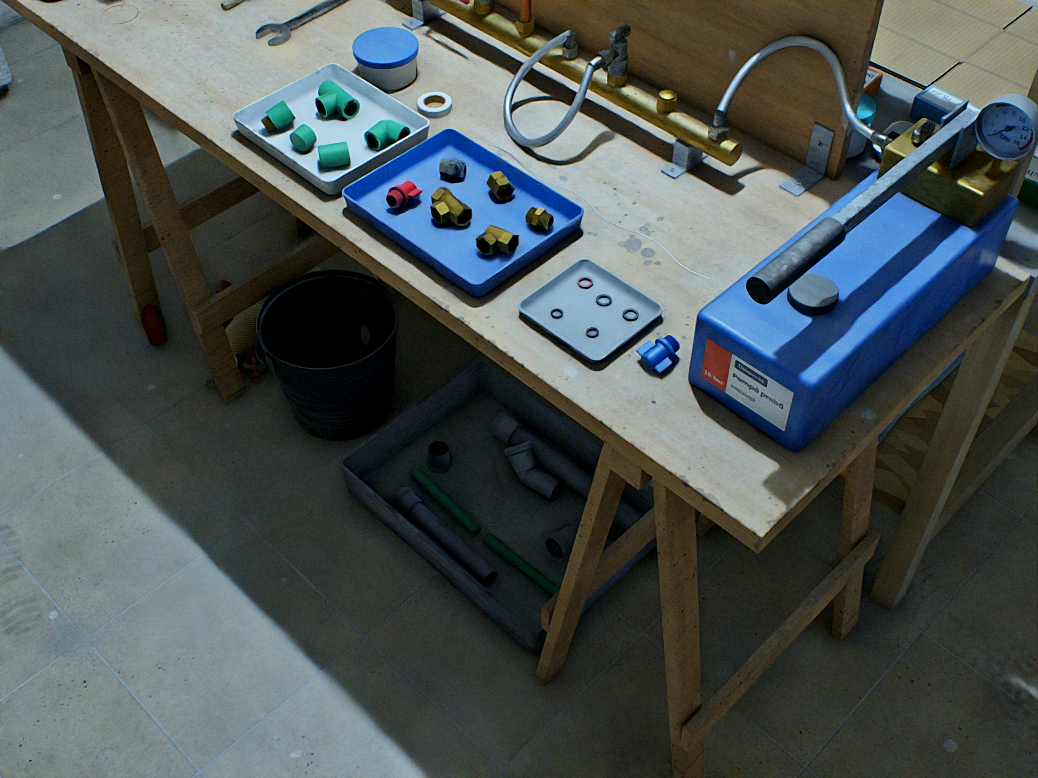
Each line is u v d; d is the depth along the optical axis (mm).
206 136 1593
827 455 1218
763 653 1684
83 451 2255
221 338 2249
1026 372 2064
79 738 1865
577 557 1558
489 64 1704
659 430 1242
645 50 1637
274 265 2240
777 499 1181
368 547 2104
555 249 1435
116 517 2151
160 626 1999
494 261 1417
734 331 1186
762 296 1103
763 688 1915
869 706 1893
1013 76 1697
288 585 2052
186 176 2817
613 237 1449
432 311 1393
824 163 1511
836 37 1395
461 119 1615
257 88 1667
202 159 2861
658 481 1302
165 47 1739
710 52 1552
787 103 1505
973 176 1273
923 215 1304
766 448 1225
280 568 2075
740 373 1206
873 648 1962
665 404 1267
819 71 1440
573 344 1323
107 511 2161
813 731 1865
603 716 1884
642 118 1543
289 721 1882
